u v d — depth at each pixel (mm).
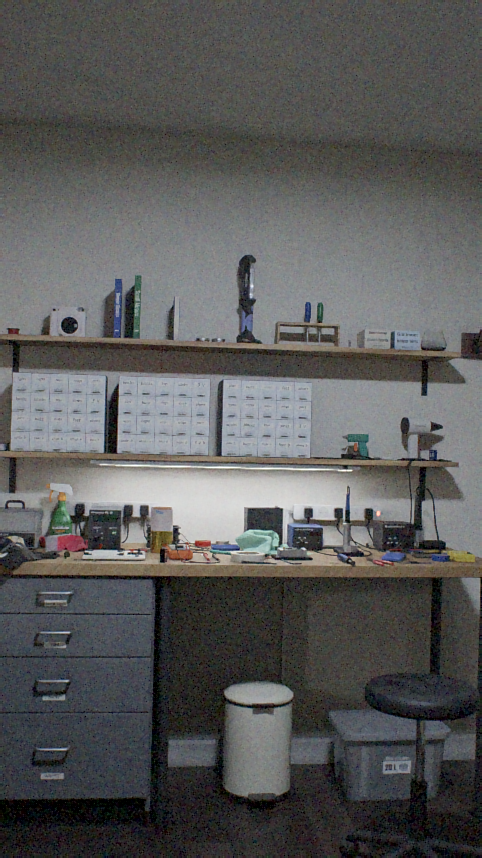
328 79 2849
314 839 2735
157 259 3380
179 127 3321
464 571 2890
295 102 3050
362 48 2617
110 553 2903
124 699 2757
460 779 3270
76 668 2740
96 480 3336
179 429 3199
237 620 3395
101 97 3044
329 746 3417
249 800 2946
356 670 3450
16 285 3311
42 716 2724
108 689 2751
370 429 3474
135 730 2759
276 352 3337
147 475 3361
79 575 2763
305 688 3424
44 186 3330
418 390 3501
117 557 2816
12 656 2718
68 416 3150
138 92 2994
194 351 3374
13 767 2710
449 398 3517
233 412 3225
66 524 3213
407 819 2900
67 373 3329
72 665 2738
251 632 3401
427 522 3497
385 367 3486
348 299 3472
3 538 2857
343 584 3450
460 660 3505
